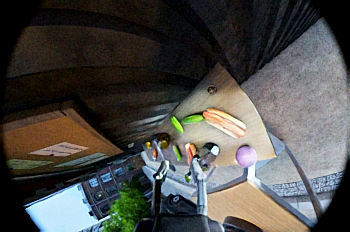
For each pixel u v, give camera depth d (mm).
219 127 194
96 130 149
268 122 579
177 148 406
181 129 332
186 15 64
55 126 57
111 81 110
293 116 356
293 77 296
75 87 70
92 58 53
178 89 240
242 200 152
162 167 94
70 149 129
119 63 81
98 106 118
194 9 52
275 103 494
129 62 88
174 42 101
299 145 299
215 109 199
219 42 116
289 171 346
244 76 531
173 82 215
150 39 74
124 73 113
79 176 481
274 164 510
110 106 140
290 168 344
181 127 339
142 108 252
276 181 450
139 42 71
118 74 108
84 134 129
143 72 135
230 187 195
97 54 54
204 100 242
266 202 90
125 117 216
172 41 98
